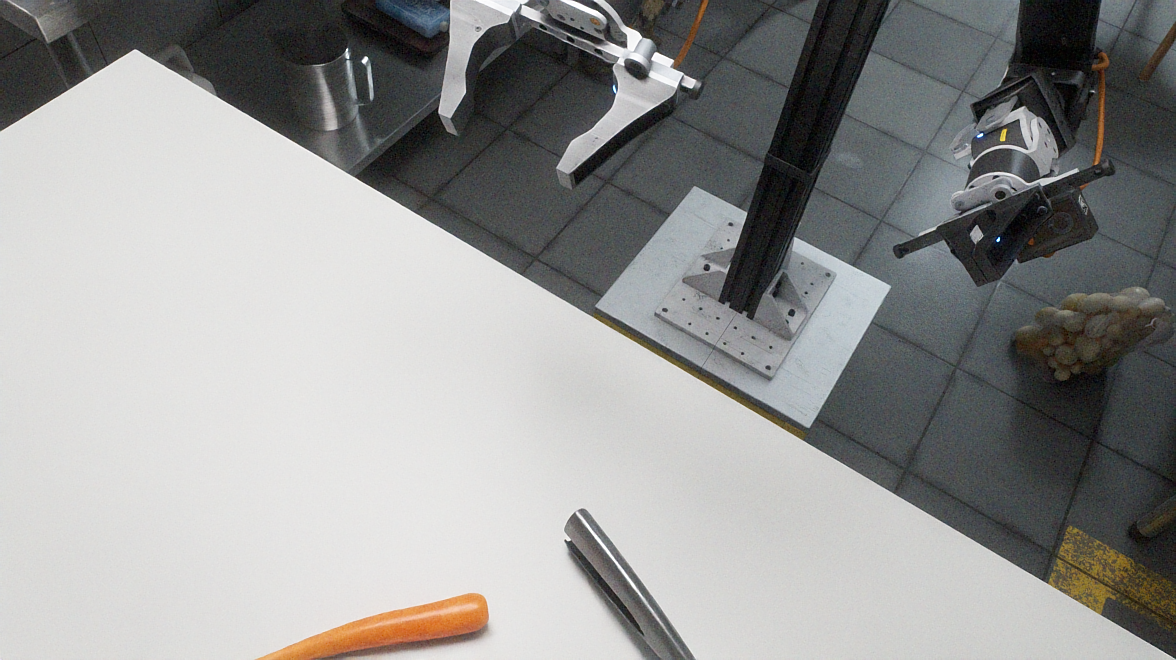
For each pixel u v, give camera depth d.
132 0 1.850
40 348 0.871
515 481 0.830
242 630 0.734
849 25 0.936
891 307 2.010
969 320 2.006
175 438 0.828
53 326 0.887
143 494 0.794
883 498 0.849
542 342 0.921
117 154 1.025
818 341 1.353
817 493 0.847
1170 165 2.361
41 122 1.044
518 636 0.749
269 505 0.798
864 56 0.997
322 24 1.798
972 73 2.521
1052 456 1.819
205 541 0.774
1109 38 2.669
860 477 0.860
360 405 0.863
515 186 2.134
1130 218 2.235
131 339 0.885
